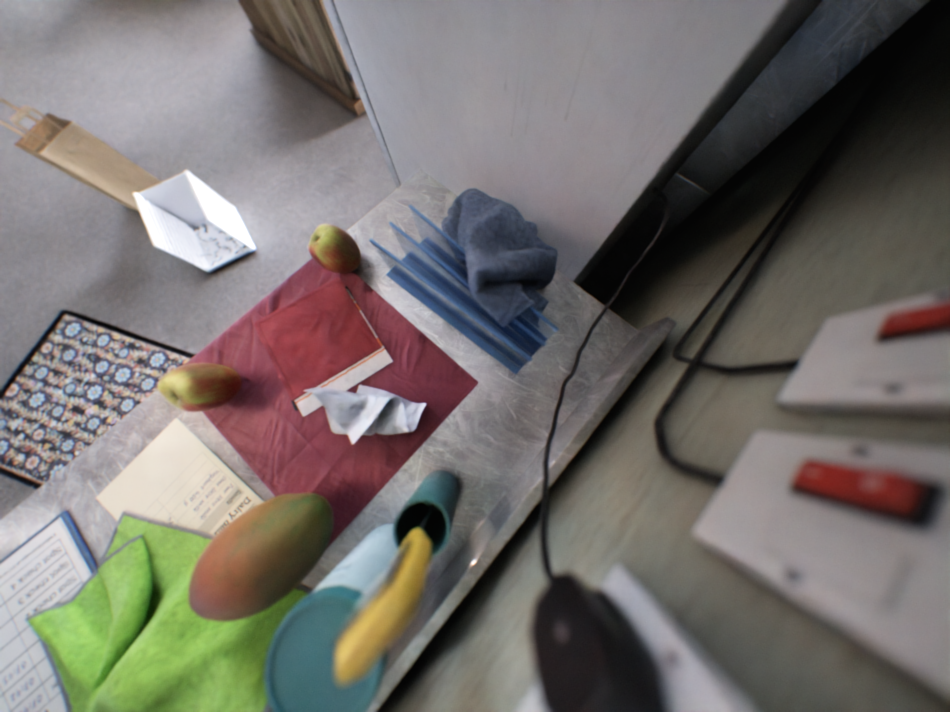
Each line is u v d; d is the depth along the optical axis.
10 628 0.279
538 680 0.090
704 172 0.712
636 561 0.152
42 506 0.312
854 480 0.091
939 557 0.070
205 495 0.312
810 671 0.080
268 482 0.317
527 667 0.160
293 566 0.229
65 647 0.254
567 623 0.096
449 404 0.338
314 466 0.321
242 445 0.327
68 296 1.332
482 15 0.272
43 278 1.356
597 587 0.160
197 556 0.295
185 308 1.316
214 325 1.294
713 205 0.800
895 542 0.078
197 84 1.680
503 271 0.270
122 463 0.323
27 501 0.313
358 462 0.322
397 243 0.395
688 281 0.455
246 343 0.358
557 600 0.108
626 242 1.055
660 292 0.556
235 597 0.209
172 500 0.311
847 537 0.086
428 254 0.306
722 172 0.686
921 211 0.168
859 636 0.072
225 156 1.542
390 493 0.314
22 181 1.502
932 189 0.174
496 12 0.261
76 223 1.435
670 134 0.241
